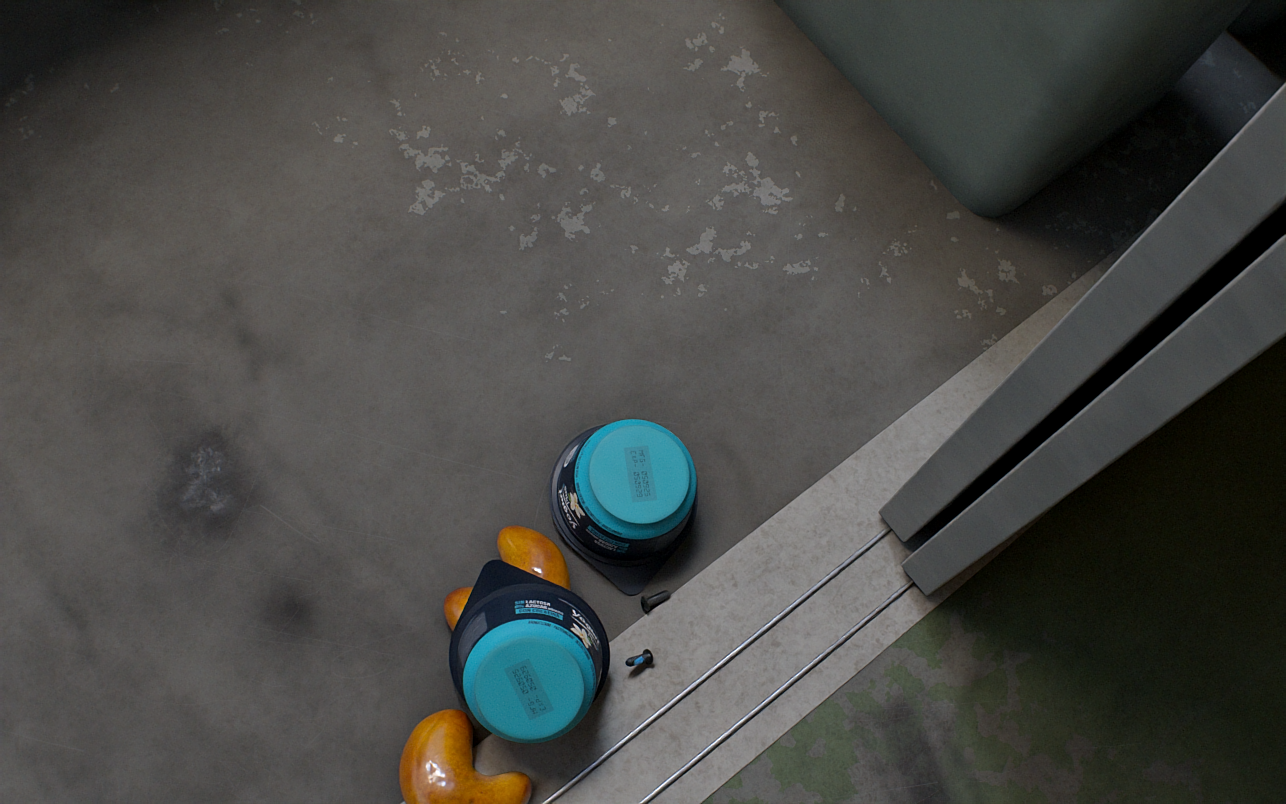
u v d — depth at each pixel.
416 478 0.932
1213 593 0.998
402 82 1.012
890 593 0.959
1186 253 0.540
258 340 0.942
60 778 0.844
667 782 0.899
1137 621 0.982
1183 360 0.564
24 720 0.850
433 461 0.937
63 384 0.912
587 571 0.933
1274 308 0.499
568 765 0.895
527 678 0.825
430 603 0.911
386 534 0.919
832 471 0.977
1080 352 0.645
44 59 0.975
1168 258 0.551
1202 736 0.966
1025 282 1.044
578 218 1.002
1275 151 0.466
